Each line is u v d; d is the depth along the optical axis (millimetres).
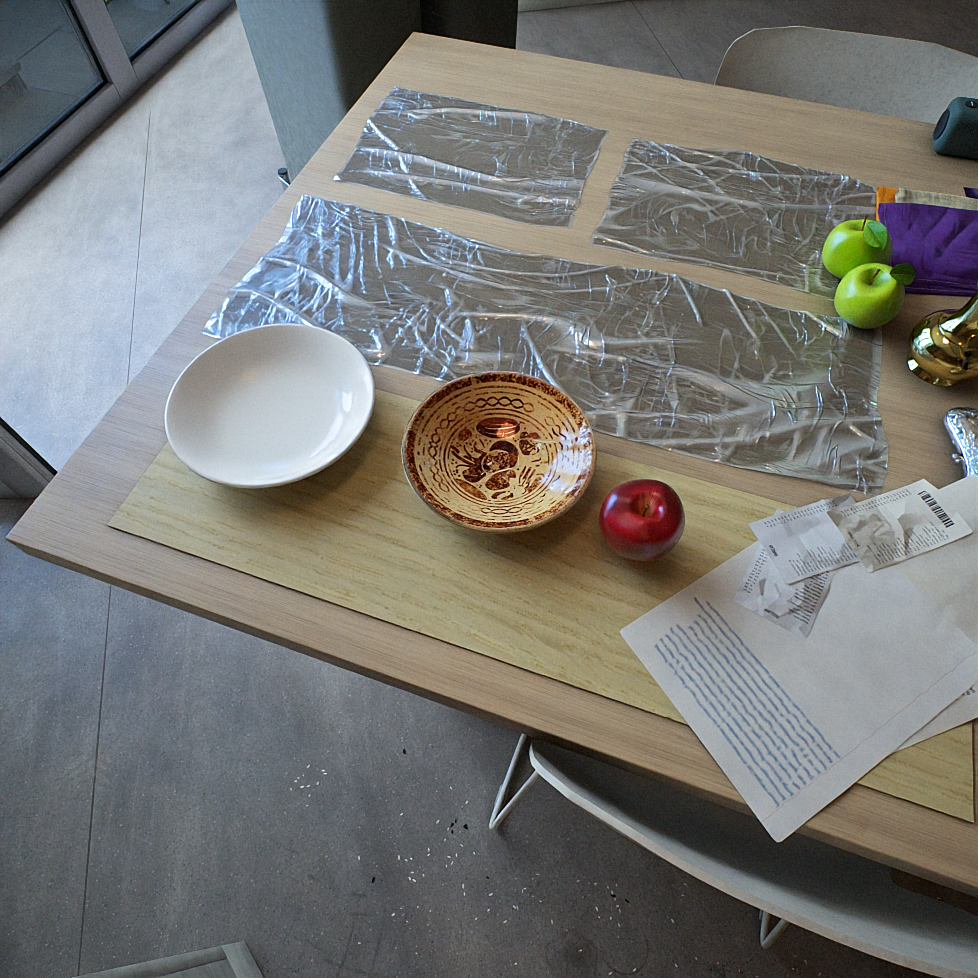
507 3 1476
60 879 1199
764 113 1094
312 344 791
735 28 2747
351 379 771
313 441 746
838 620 644
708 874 490
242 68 2600
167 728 1332
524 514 665
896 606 652
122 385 1785
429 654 633
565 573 673
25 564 1517
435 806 1258
